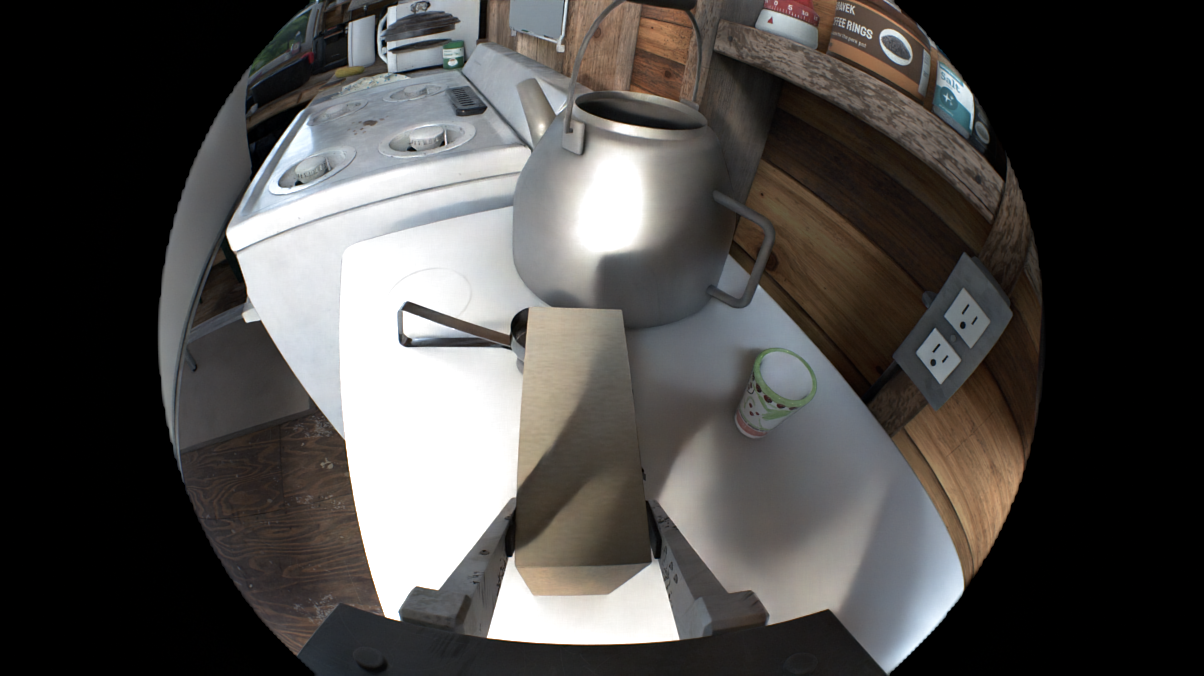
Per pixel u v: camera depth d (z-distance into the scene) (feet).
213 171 1.836
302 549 2.780
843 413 1.045
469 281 1.246
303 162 1.748
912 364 0.790
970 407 1.051
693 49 1.304
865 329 1.518
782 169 1.692
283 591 2.350
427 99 2.661
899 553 0.740
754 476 0.896
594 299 1.091
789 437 0.978
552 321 0.622
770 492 0.869
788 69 0.982
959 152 0.585
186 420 3.096
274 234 1.488
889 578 0.693
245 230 1.355
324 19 4.433
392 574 0.648
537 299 1.222
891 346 1.405
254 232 1.398
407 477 0.801
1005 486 0.789
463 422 0.917
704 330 1.209
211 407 3.439
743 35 1.068
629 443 0.497
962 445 1.093
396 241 1.358
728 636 0.181
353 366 0.976
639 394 1.029
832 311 1.670
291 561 2.640
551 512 0.426
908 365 0.802
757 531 0.801
